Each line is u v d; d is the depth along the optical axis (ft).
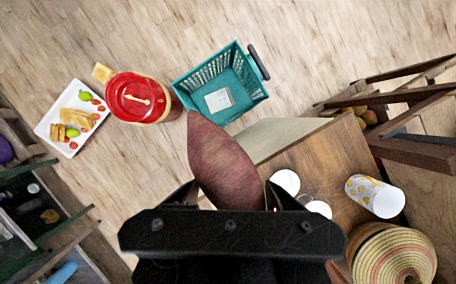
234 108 3.717
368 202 1.163
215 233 0.232
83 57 3.587
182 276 0.286
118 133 3.861
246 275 0.229
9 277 3.504
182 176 4.095
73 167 3.923
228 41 3.690
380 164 2.929
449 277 1.448
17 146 3.395
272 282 0.244
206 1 3.549
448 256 1.338
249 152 2.005
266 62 3.799
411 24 3.842
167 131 3.913
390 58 3.932
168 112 2.836
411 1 3.767
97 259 4.303
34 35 3.476
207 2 3.553
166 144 3.956
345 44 3.831
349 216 1.449
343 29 3.780
